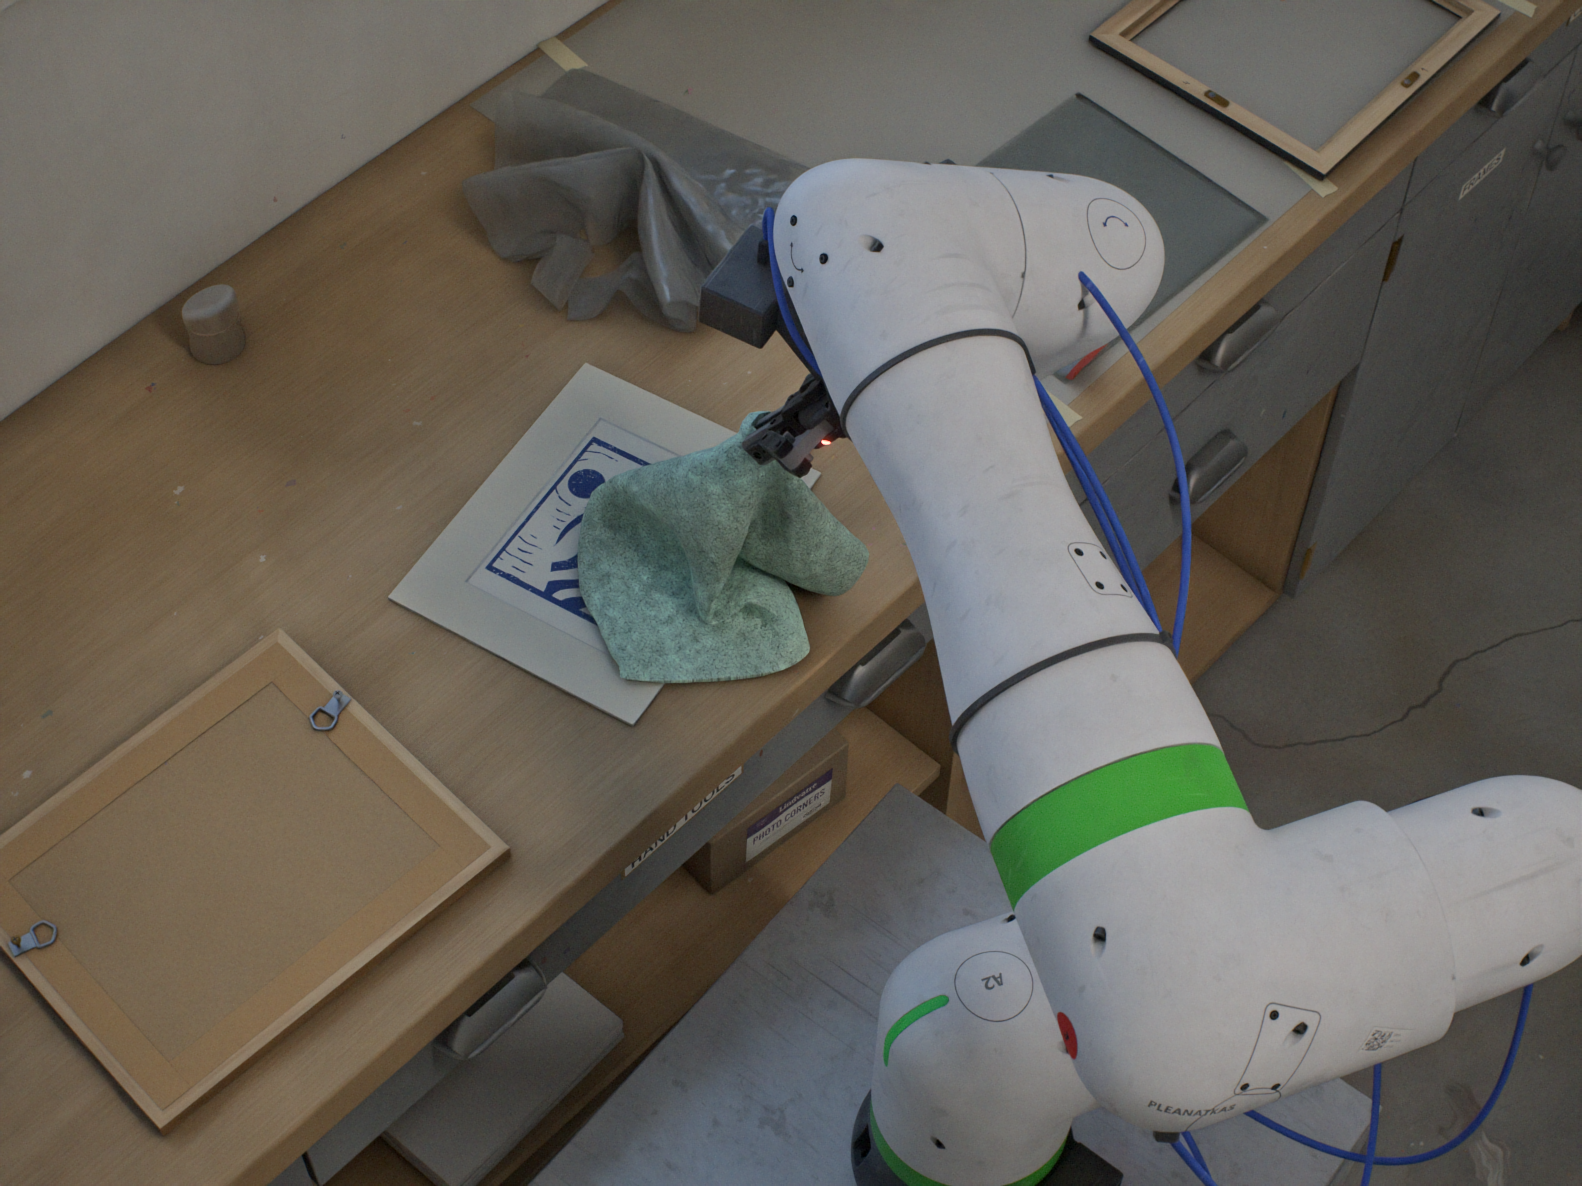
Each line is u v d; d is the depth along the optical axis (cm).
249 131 194.3
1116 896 114.4
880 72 214.5
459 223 203.2
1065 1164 164.8
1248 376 225.0
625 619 177.7
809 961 181.5
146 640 178.3
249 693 174.1
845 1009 179.2
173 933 162.8
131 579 181.5
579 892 168.6
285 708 173.5
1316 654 289.1
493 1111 206.6
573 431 189.8
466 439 189.7
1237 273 201.0
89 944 162.1
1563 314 307.0
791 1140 173.1
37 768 171.7
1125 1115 115.4
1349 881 114.8
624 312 197.5
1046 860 116.9
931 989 152.2
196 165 191.8
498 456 188.7
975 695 121.3
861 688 190.0
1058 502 125.1
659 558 181.2
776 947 182.1
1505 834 117.5
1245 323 211.6
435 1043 173.4
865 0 220.1
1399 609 293.1
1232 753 280.9
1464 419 296.8
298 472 187.6
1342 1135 173.3
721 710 175.4
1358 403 257.3
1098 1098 116.2
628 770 172.4
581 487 186.8
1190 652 277.1
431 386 192.8
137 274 193.8
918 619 197.1
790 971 181.0
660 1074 176.0
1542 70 233.9
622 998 216.5
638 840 171.1
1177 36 218.1
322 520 184.9
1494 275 270.9
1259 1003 112.4
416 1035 161.9
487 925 165.1
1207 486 225.7
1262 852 116.6
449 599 180.4
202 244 197.8
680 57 215.3
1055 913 116.4
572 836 169.2
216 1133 155.7
